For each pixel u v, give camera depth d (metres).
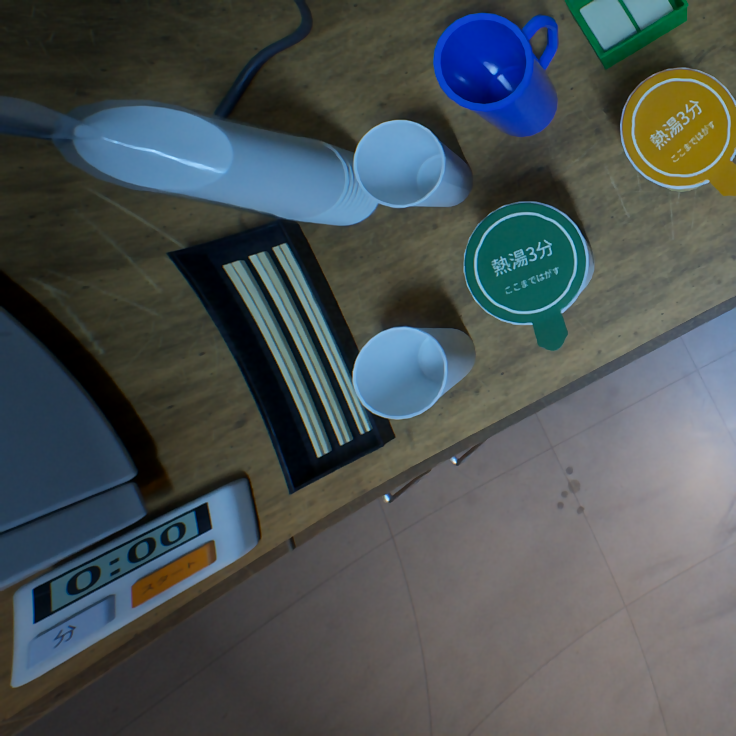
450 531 1.300
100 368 0.485
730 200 0.489
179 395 0.483
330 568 1.299
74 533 0.441
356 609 1.294
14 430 0.445
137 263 0.490
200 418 0.482
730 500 1.298
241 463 0.479
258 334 0.483
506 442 1.311
